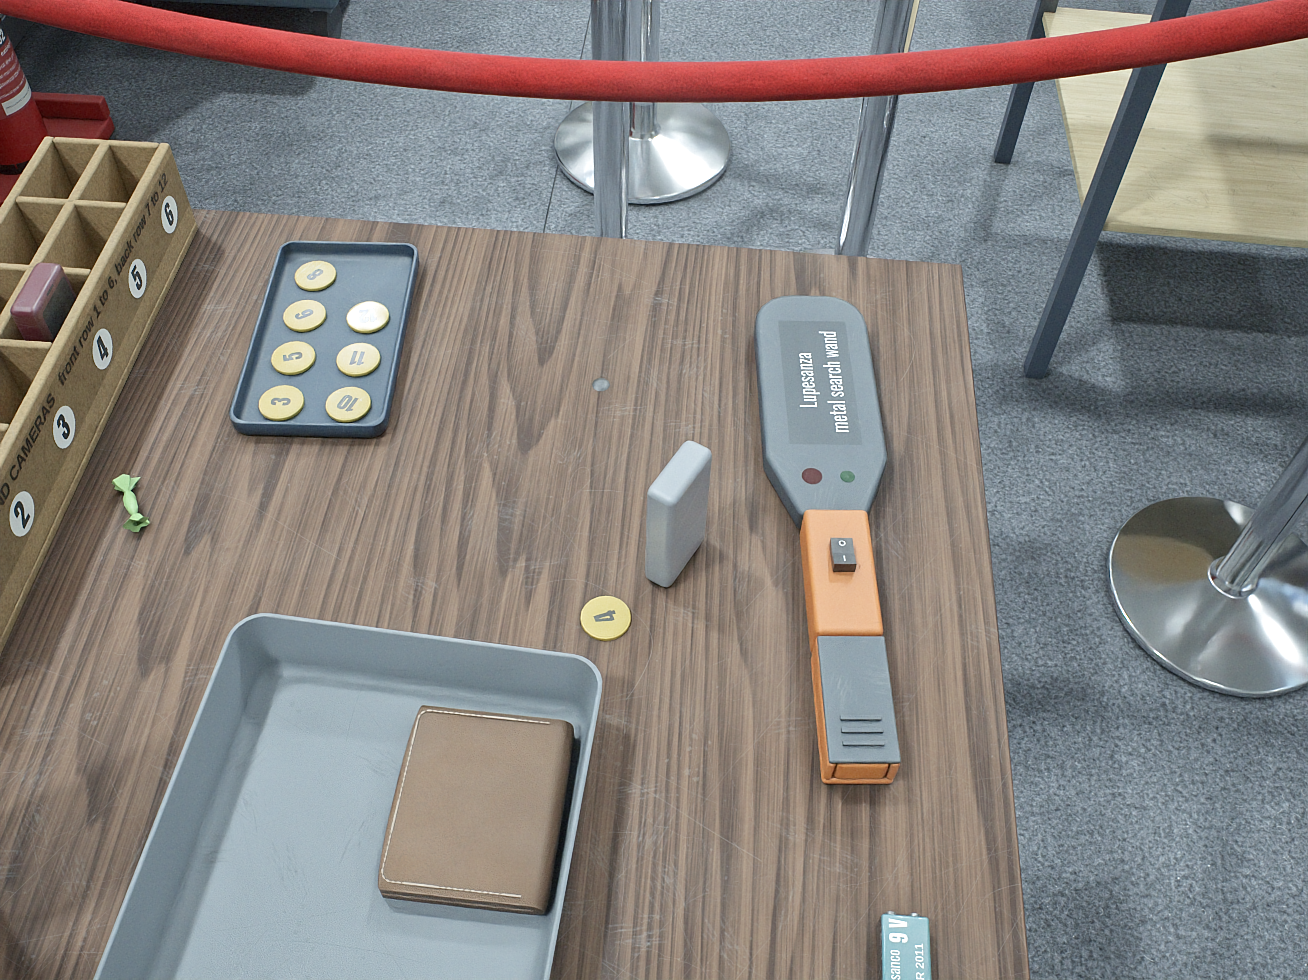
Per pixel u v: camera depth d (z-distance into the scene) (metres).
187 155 2.239
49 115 2.241
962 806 0.705
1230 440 1.883
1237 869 1.466
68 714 0.724
